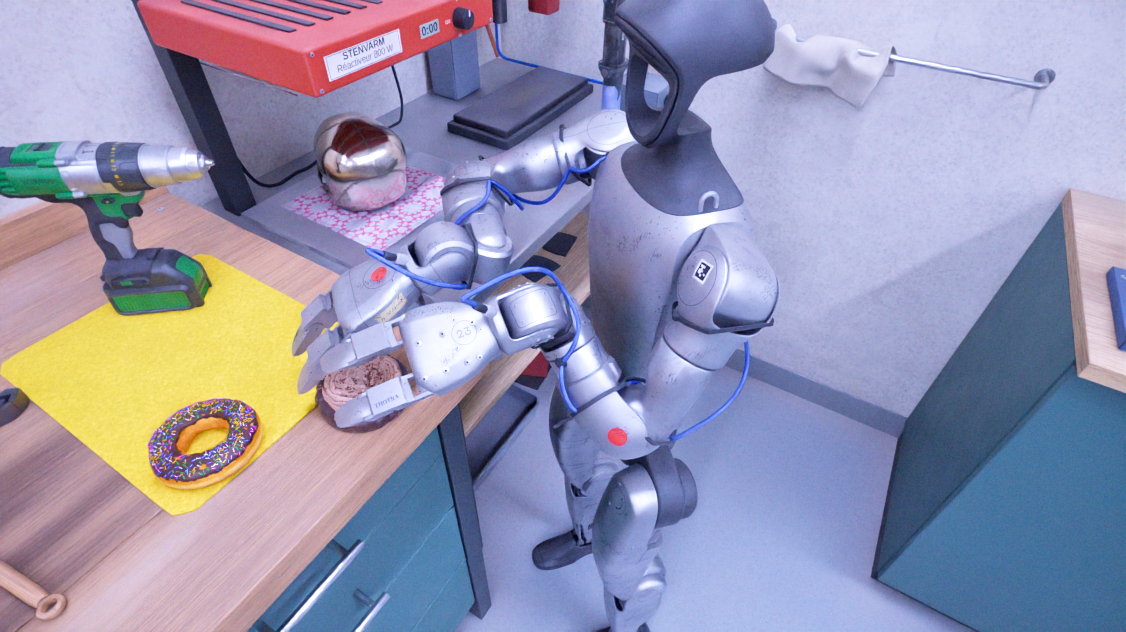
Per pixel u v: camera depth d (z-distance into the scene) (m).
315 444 0.623
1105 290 0.912
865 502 1.564
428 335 0.543
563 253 1.603
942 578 1.216
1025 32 1.051
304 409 0.653
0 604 0.498
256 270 0.836
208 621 0.492
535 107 1.319
